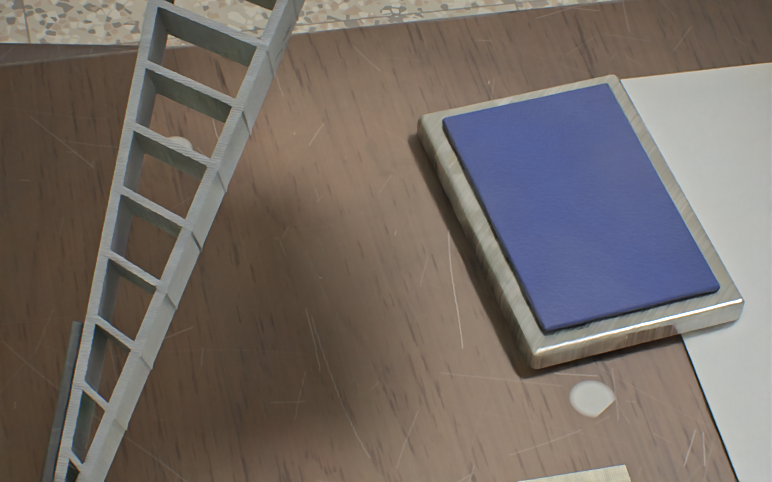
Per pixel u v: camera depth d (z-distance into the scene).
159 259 0.669
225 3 1.867
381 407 0.641
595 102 0.710
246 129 0.352
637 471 0.634
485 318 0.665
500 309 0.668
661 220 0.679
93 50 1.179
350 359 0.651
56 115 0.704
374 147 0.707
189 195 0.687
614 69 0.739
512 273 0.665
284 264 0.672
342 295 0.666
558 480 0.628
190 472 0.620
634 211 0.681
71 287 0.659
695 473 0.635
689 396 0.653
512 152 0.694
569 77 0.735
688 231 0.677
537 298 0.656
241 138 0.351
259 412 0.636
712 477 0.635
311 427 0.634
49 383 0.636
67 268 0.664
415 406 0.642
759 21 0.761
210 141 0.703
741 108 0.731
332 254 0.677
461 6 1.890
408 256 0.679
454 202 0.687
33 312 0.652
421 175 0.701
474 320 0.665
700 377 0.656
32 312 0.652
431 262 0.678
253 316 0.658
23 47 1.176
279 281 0.668
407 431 0.636
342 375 0.647
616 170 0.691
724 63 0.746
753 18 0.761
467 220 0.680
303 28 1.856
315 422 0.635
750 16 0.762
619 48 0.746
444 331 0.661
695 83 0.736
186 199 0.686
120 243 0.347
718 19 0.760
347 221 0.686
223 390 0.640
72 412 0.333
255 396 0.639
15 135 0.697
